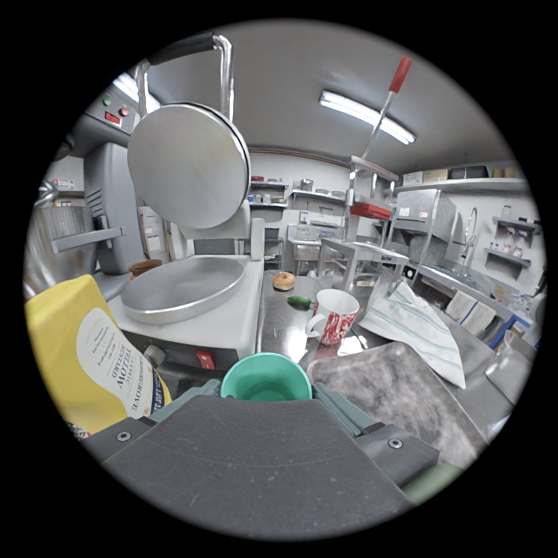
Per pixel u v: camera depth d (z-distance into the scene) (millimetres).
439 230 912
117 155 146
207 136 118
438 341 187
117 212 229
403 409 102
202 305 158
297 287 459
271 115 867
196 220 264
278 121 971
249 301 204
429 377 124
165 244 1898
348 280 325
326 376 173
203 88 383
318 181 1935
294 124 1015
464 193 651
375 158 1380
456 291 654
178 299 150
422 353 169
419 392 116
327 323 207
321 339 230
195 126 99
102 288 201
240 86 450
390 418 96
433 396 99
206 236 367
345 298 255
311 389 86
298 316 314
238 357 136
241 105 682
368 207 297
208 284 198
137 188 150
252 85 456
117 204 220
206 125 103
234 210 257
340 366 184
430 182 952
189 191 196
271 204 1801
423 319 225
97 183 138
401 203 1236
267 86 479
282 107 744
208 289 184
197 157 144
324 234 2288
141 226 1385
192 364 139
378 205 314
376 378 159
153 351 111
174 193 190
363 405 123
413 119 443
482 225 537
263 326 274
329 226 2317
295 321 297
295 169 1815
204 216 258
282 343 235
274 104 702
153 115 60
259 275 317
